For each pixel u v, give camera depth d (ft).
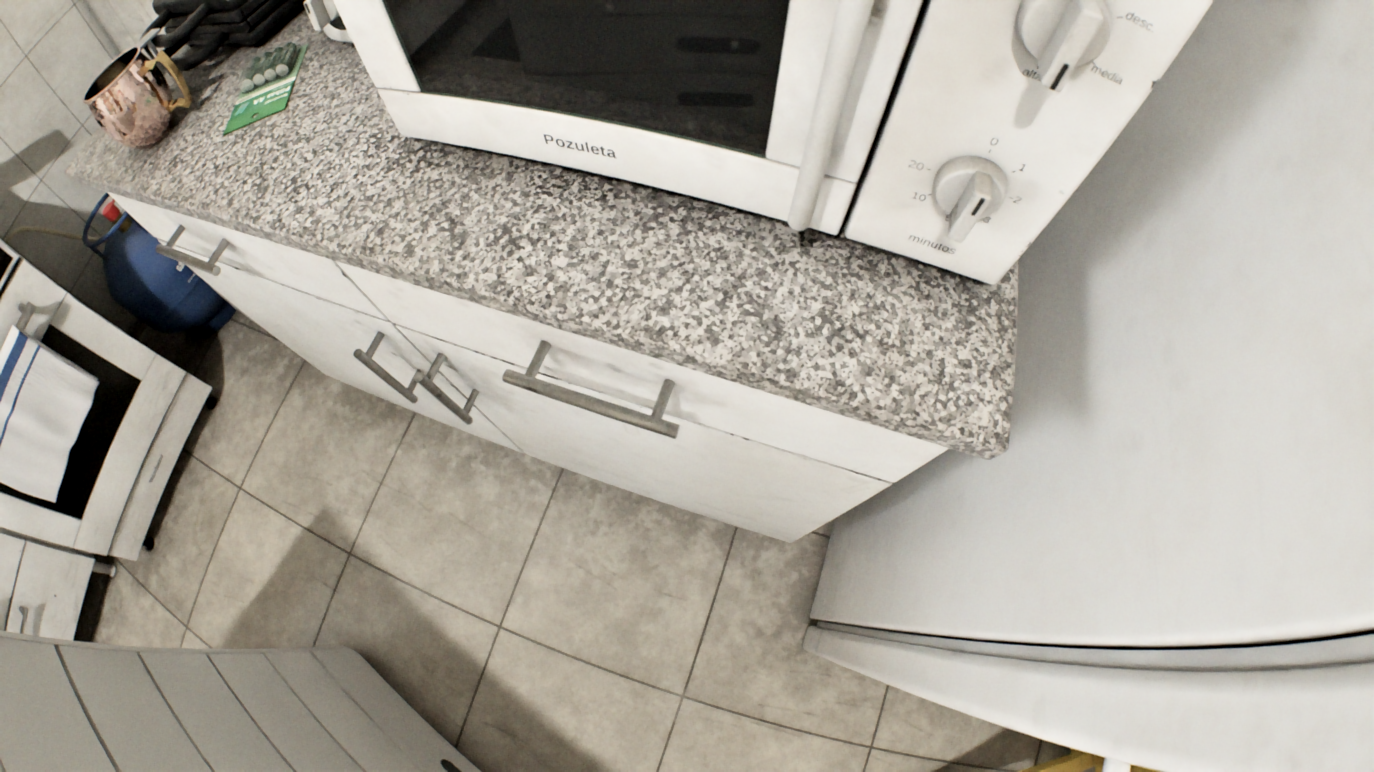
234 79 1.437
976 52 0.632
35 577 2.162
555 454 2.983
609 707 3.121
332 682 2.544
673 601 3.414
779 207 1.058
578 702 3.126
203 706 1.524
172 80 1.490
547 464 3.766
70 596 2.509
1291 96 0.547
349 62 1.420
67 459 2.195
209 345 4.077
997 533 1.360
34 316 1.907
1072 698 0.810
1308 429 0.485
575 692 3.151
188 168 1.250
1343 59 0.408
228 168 1.237
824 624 2.986
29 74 2.018
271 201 1.175
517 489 3.685
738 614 3.389
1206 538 0.638
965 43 0.627
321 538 3.460
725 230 1.139
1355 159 0.416
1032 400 1.391
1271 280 0.604
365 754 2.176
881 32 0.660
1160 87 0.979
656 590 3.440
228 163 1.246
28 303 1.768
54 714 0.784
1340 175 0.450
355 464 3.704
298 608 3.235
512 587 3.410
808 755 3.017
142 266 3.091
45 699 0.788
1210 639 0.559
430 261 1.094
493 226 1.133
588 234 1.127
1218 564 0.594
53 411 2.058
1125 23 0.499
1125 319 1.031
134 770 0.941
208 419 3.784
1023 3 0.533
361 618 3.252
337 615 3.244
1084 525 0.987
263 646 3.089
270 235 1.168
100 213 3.332
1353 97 0.402
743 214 1.158
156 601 3.099
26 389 1.824
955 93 0.703
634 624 3.346
